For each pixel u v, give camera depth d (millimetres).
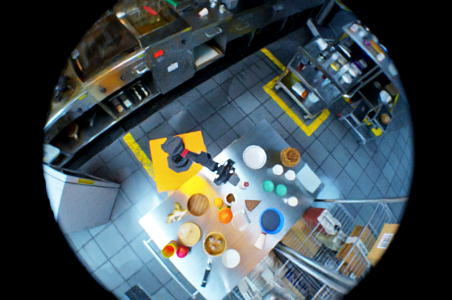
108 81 1272
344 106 2573
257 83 2407
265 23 2211
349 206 2117
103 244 1570
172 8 1532
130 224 1677
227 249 1048
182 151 848
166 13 1472
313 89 1894
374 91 2521
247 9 1707
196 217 1074
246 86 2363
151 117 2028
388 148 2518
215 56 2129
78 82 1206
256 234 1101
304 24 3020
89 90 1194
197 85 2378
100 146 1850
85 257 1484
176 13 1444
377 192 2251
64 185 942
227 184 1162
